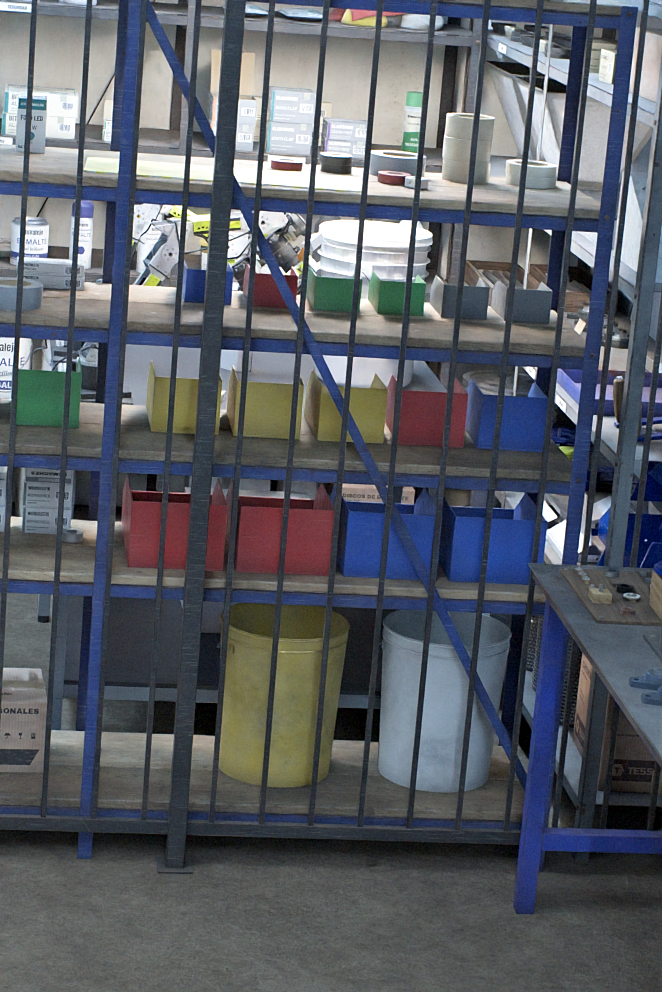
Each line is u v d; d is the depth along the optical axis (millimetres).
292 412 5407
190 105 5212
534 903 5551
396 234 6720
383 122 7851
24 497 5738
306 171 5631
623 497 5661
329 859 5764
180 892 5516
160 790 5708
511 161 5723
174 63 5218
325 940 5337
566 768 6064
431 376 6918
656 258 5527
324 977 5163
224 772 5845
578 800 5863
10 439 5347
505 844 5939
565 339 5563
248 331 5350
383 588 5535
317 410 5675
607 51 6164
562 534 6432
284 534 5475
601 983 5244
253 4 7708
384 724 5884
